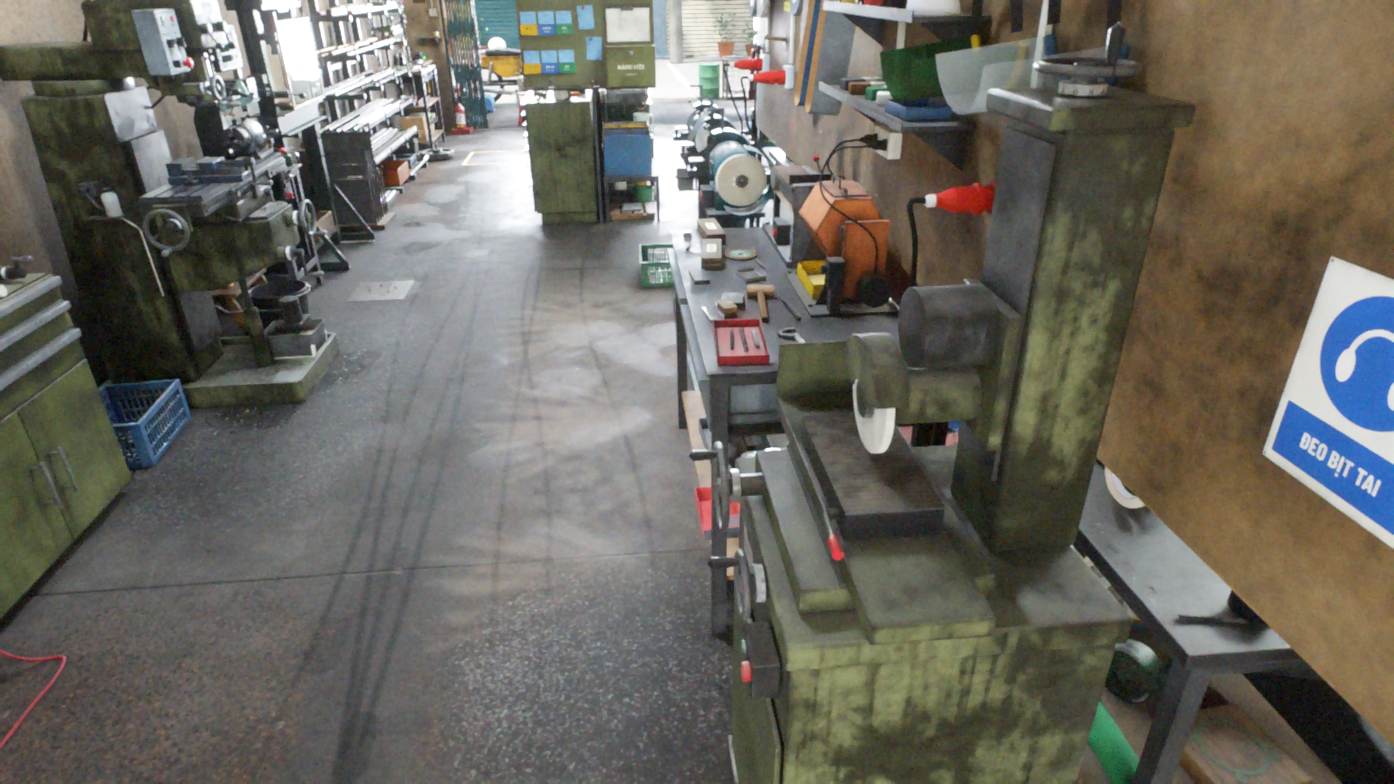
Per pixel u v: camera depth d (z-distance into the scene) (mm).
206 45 3215
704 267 2681
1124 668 1949
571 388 3807
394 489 3073
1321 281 941
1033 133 1126
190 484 3123
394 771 1977
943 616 1081
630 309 4700
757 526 1420
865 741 1280
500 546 2755
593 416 3561
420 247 5849
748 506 1478
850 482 1279
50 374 2661
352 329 4490
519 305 4783
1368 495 895
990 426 1239
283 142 5033
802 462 1440
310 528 2861
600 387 3812
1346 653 935
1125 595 1429
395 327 4507
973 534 1390
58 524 2657
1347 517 924
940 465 1586
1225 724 1745
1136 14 1243
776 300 2430
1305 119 951
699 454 1431
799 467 1468
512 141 9602
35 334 2603
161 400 3328
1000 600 1244
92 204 3357
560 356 4131
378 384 3874
